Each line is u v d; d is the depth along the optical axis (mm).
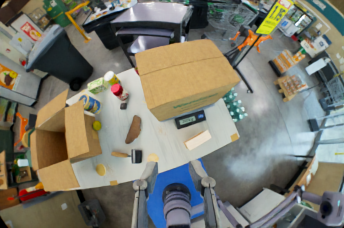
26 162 247
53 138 381
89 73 1560
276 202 683
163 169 472
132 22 561
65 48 864
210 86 299
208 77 309
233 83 317
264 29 421
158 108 301
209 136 436
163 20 550
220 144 515
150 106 275
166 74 307
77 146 278
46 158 285
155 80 299
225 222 691
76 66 1215
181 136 524
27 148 257
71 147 272
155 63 320
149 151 497
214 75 312
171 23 540
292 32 2509
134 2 1140
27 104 1176
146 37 1016
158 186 565
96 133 498
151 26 586
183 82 300
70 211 624
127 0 1085
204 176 72
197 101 384
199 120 530
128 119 542
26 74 1018
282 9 246
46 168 222
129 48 957
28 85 1107
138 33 627
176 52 338
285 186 1062
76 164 441
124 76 624
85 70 1436
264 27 403
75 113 315
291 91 1372
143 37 1017
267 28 411
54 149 362
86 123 439
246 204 971
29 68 488
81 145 282
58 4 1532
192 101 357
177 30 584
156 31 632
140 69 312
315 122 1237
